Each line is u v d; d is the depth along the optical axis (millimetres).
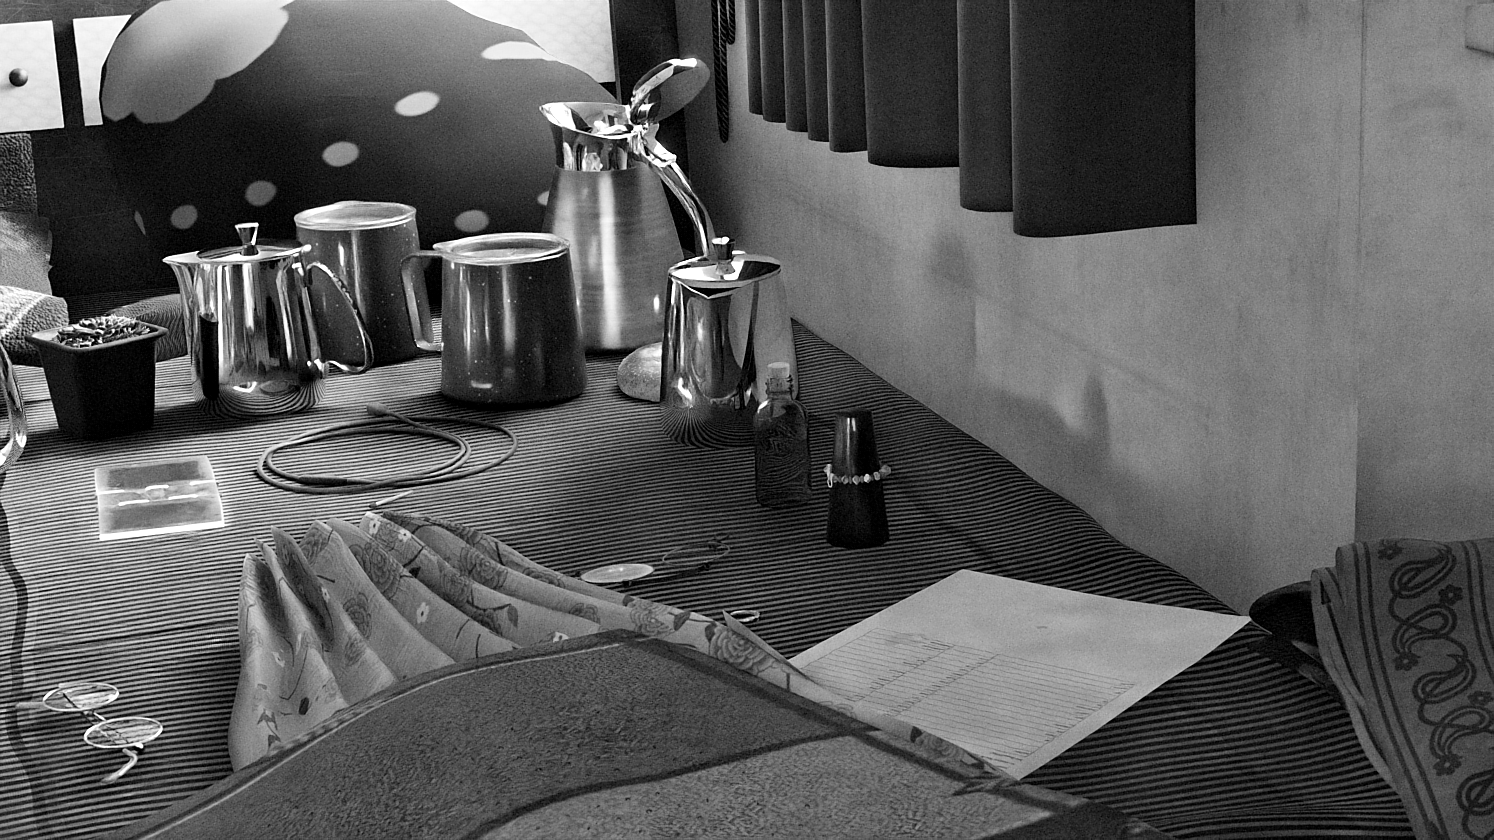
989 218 2156
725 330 1963
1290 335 1690
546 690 1227
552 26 2755
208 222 2426
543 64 2519
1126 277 1917
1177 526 1884
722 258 2003
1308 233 1652
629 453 1997
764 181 2737
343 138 2424
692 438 1997
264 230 2426
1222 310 1777
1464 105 1590
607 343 2290
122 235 2666
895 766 1150
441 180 2441
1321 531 1682
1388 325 1612
